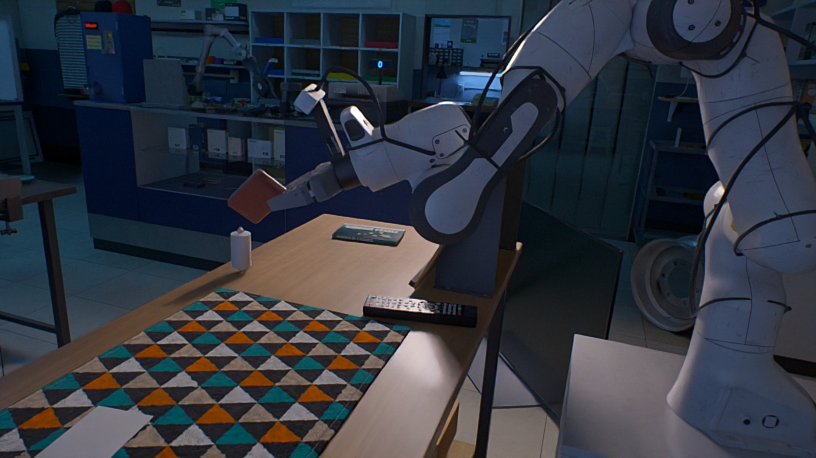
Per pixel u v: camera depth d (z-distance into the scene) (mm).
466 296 1080
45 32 5719
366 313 969
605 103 8928
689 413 885
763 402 830
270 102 4653
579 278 1827
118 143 3234
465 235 750
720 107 761
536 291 2103
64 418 658
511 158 729
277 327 908
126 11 5210
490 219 1046
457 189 724
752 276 837
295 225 2960
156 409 684
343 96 2902
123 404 690
